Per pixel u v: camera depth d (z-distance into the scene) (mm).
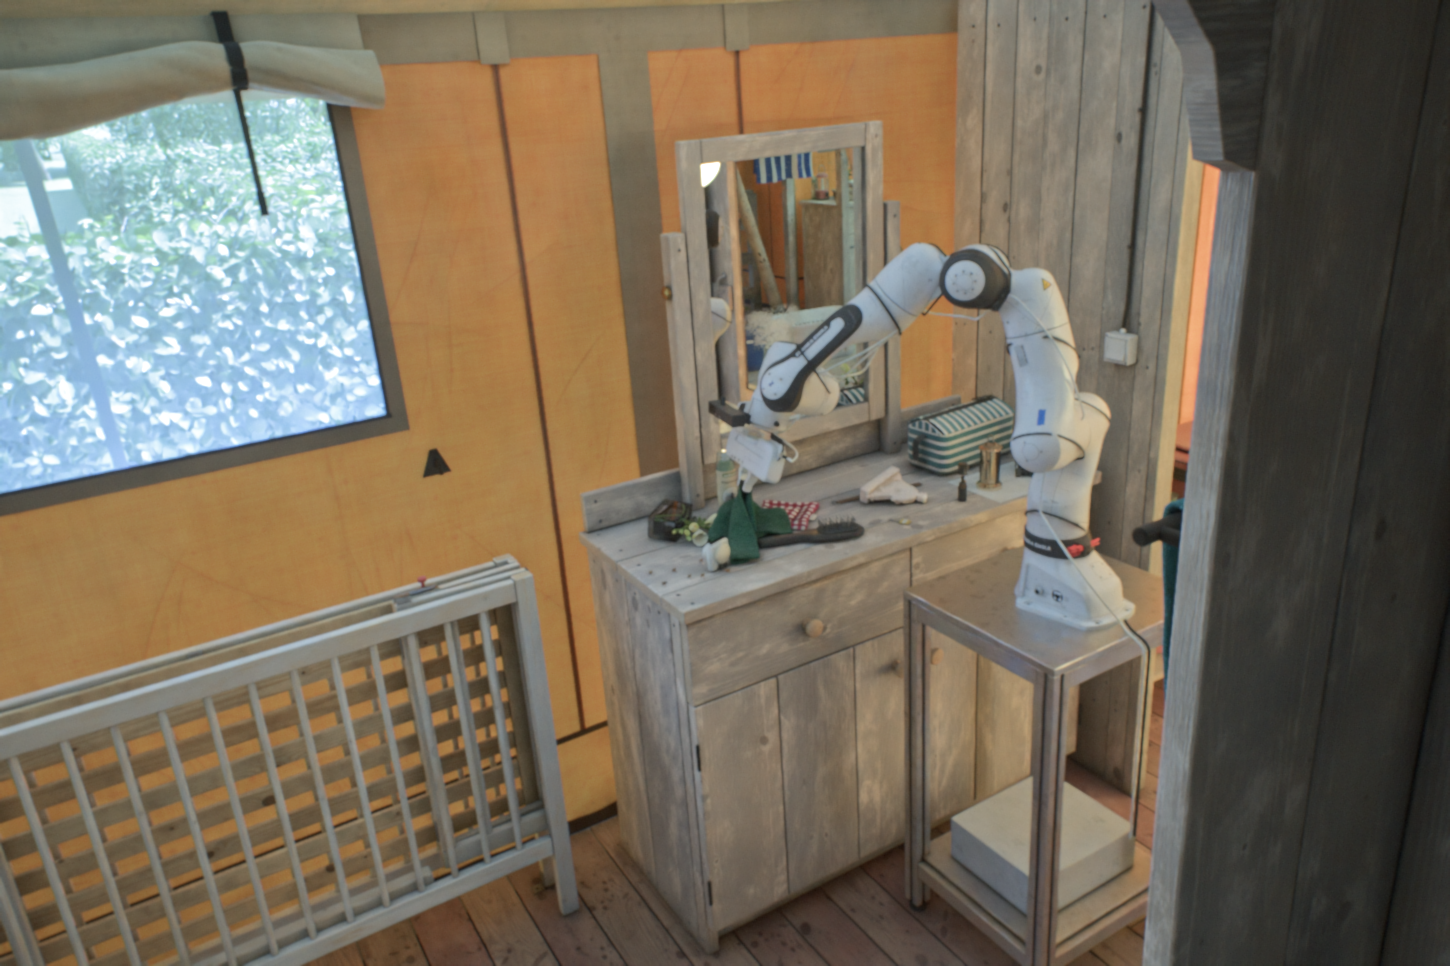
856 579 2188
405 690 2351
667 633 2079
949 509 2328
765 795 2220
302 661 1960
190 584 2060
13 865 2037
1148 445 2401
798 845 2314
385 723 2089
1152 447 2393
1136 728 2642
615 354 2394
